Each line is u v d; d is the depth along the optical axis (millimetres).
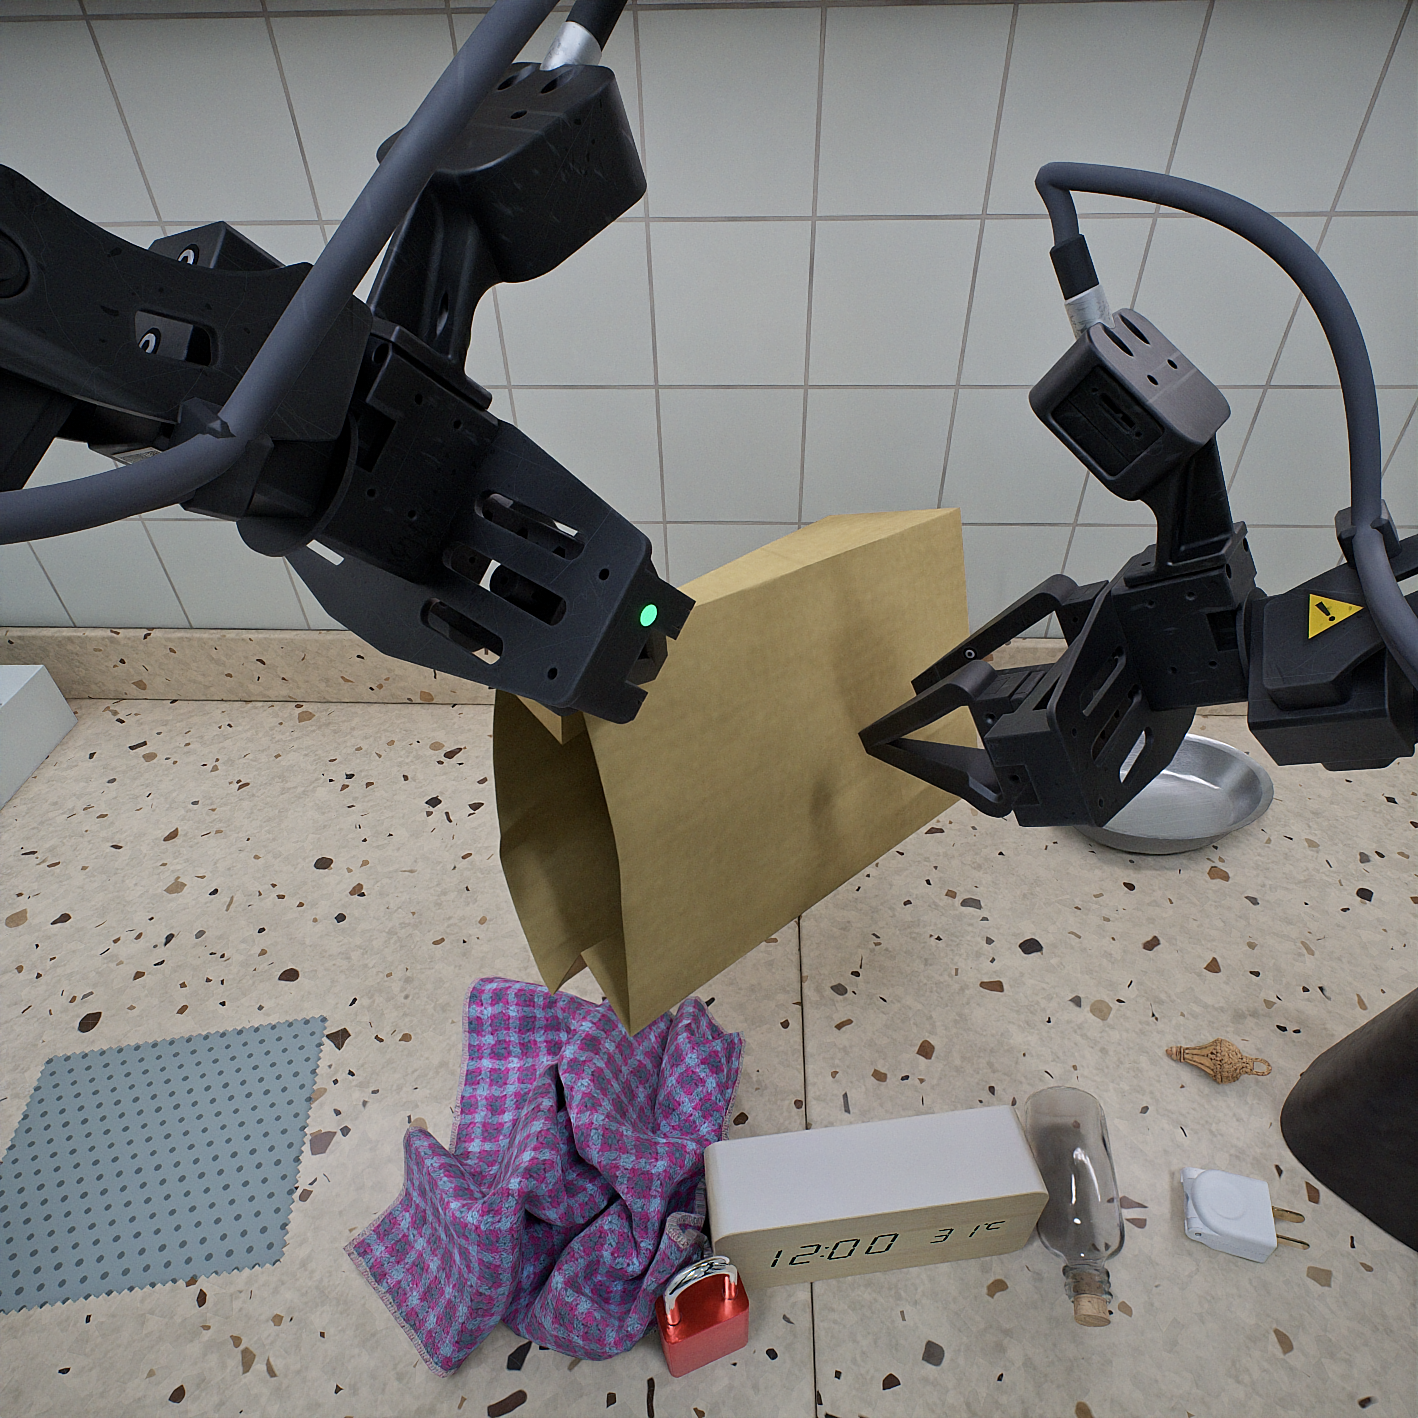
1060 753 260
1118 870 620
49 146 526
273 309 167
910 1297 421
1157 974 555
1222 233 529
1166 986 549
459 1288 405
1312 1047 516
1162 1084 500
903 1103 494
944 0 467
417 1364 404
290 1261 437
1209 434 256
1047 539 660
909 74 487
